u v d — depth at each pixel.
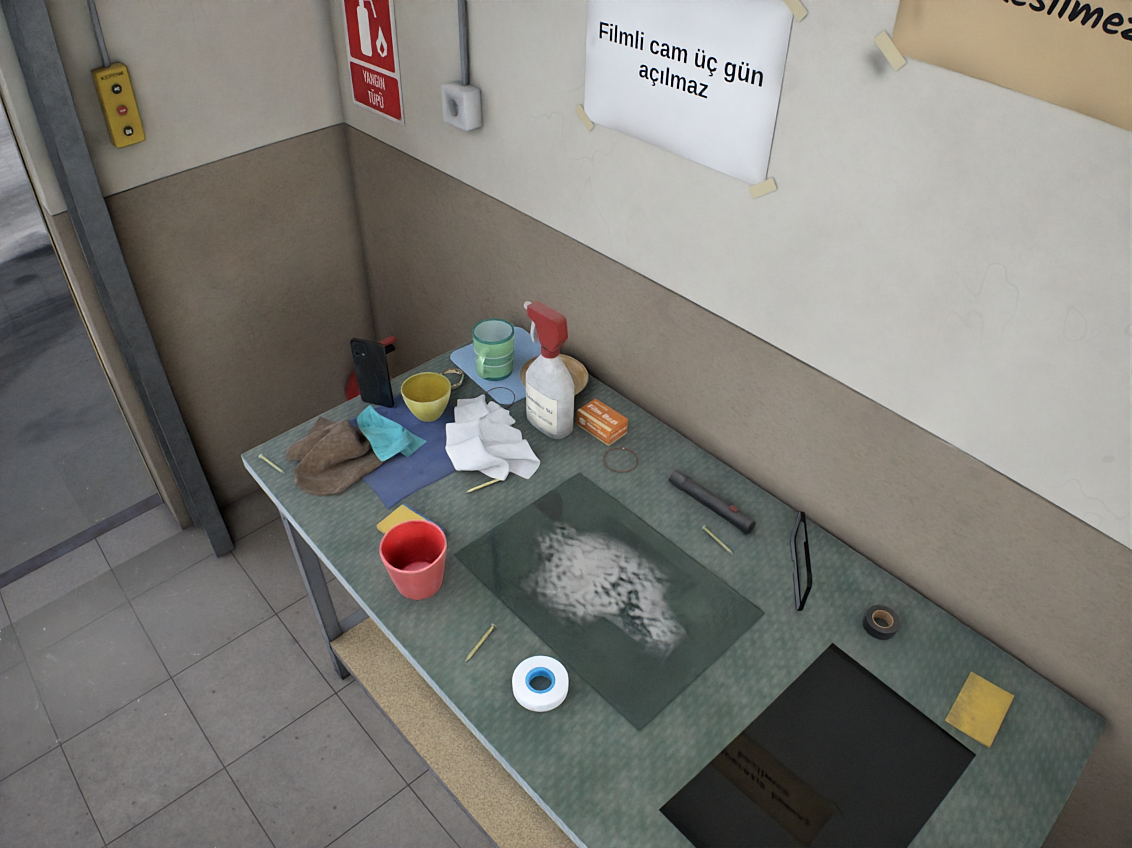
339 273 2.324
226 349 2.174
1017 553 1.106
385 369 1.551
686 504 1.428
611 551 1.334
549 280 1.694
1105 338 0.879
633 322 1.547
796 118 1.074
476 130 1.648
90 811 1.675
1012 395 1.009
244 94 1.843
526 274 1.749
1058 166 0.836
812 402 1.290
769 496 1.446
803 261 1.178
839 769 1.040
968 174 0.925
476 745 1.690
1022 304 0.945
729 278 1.307
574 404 1.639
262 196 2.020
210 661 2.018
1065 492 1.005
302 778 1.784
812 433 1.320
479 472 1.480
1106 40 0.733
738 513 1.376
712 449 1.537
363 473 1.453
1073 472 0.985
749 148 1.155
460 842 1.685
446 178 1.819
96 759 1.777
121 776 1.750
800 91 1.049
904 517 1.245
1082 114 0.790
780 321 1.266
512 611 1.241
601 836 0.970
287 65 1.882
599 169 1.423
